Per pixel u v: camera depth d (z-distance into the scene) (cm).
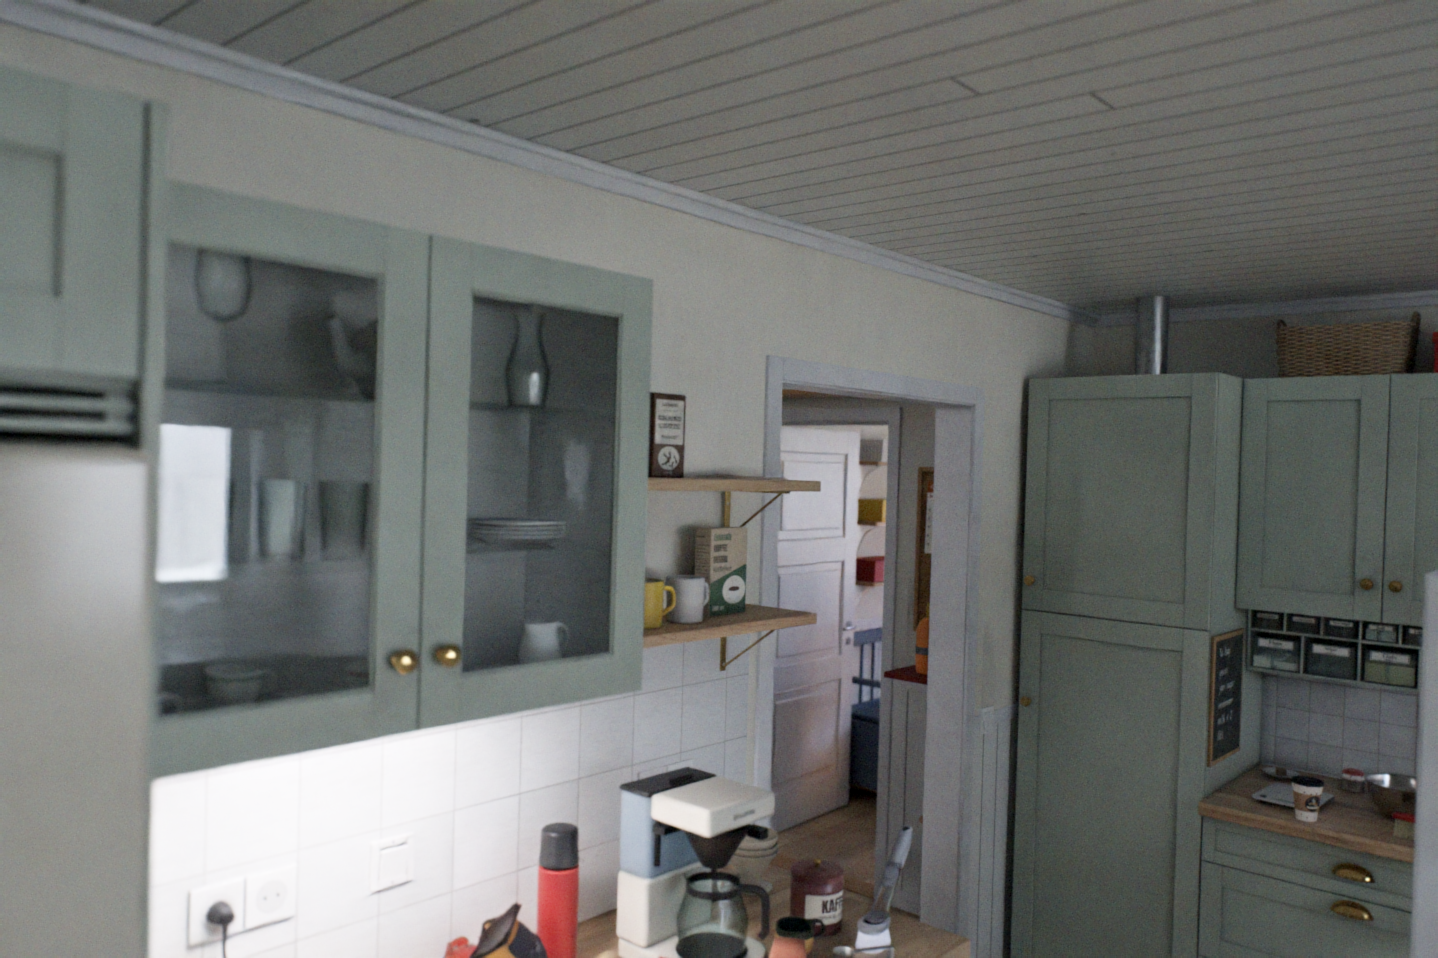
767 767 268.1
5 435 128.0
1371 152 197.6
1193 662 326.3
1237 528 341.5
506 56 163.0
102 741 94.3
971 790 345.5
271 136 171.9
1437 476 306.8
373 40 158.2
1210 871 322.4
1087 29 146.9
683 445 223.2
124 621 95.3
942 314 325.8
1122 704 341.2
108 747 94.6
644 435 188.8
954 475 344.5
